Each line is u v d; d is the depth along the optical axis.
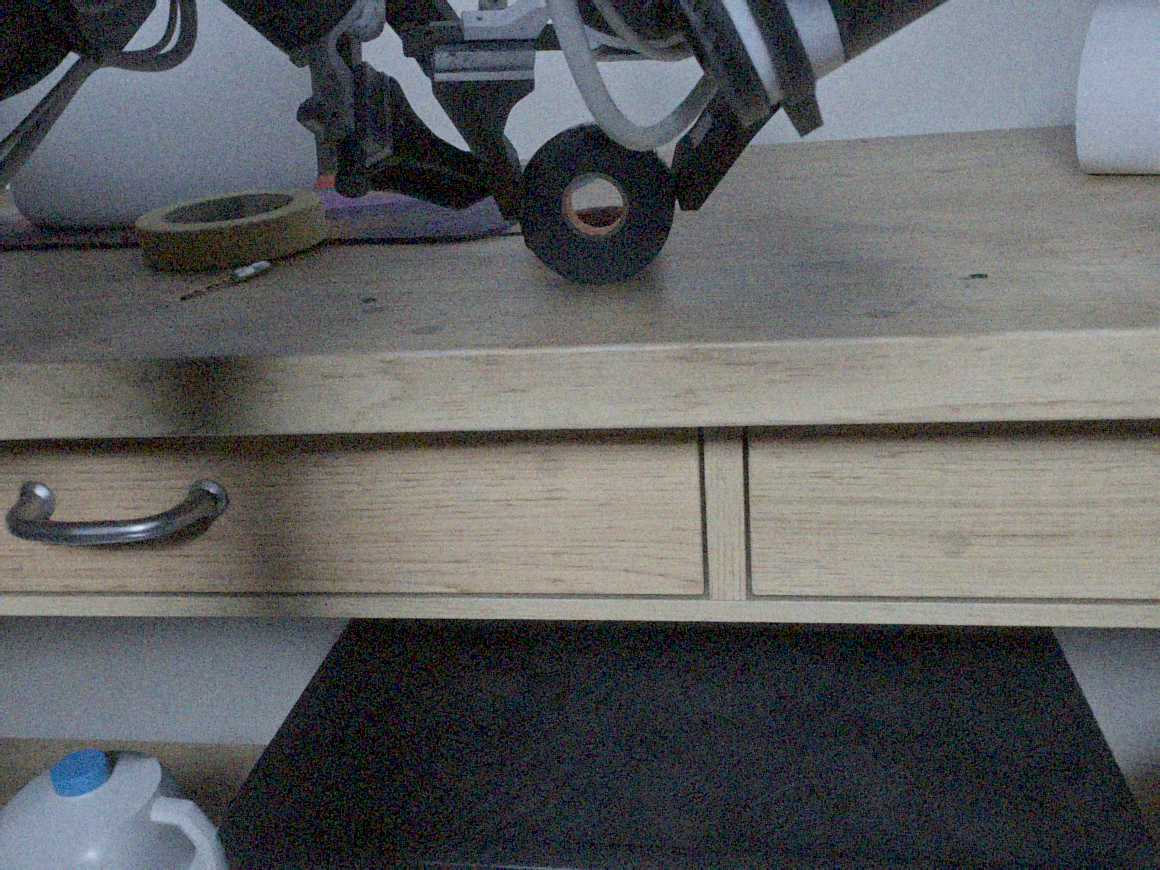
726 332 0.432
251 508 0.561
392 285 0.561
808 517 0.516
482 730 0.800
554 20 0.224
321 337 0.472
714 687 0.828
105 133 0.744
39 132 0.377
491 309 0.497
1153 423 0.477
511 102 0.448
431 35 0.429
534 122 1.057
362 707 0.845
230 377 0.457
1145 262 0.485
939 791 0.703
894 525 0.511
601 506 0.531
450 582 0.559
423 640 0.925
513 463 0.529
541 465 0.528
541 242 0.523
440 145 0.457
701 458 0.548
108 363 0.464
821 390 0.421
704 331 0.435
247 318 0.516
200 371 0.459
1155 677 1.165
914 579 0.519
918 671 0.828
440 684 0.860
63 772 0.824
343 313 0.511
